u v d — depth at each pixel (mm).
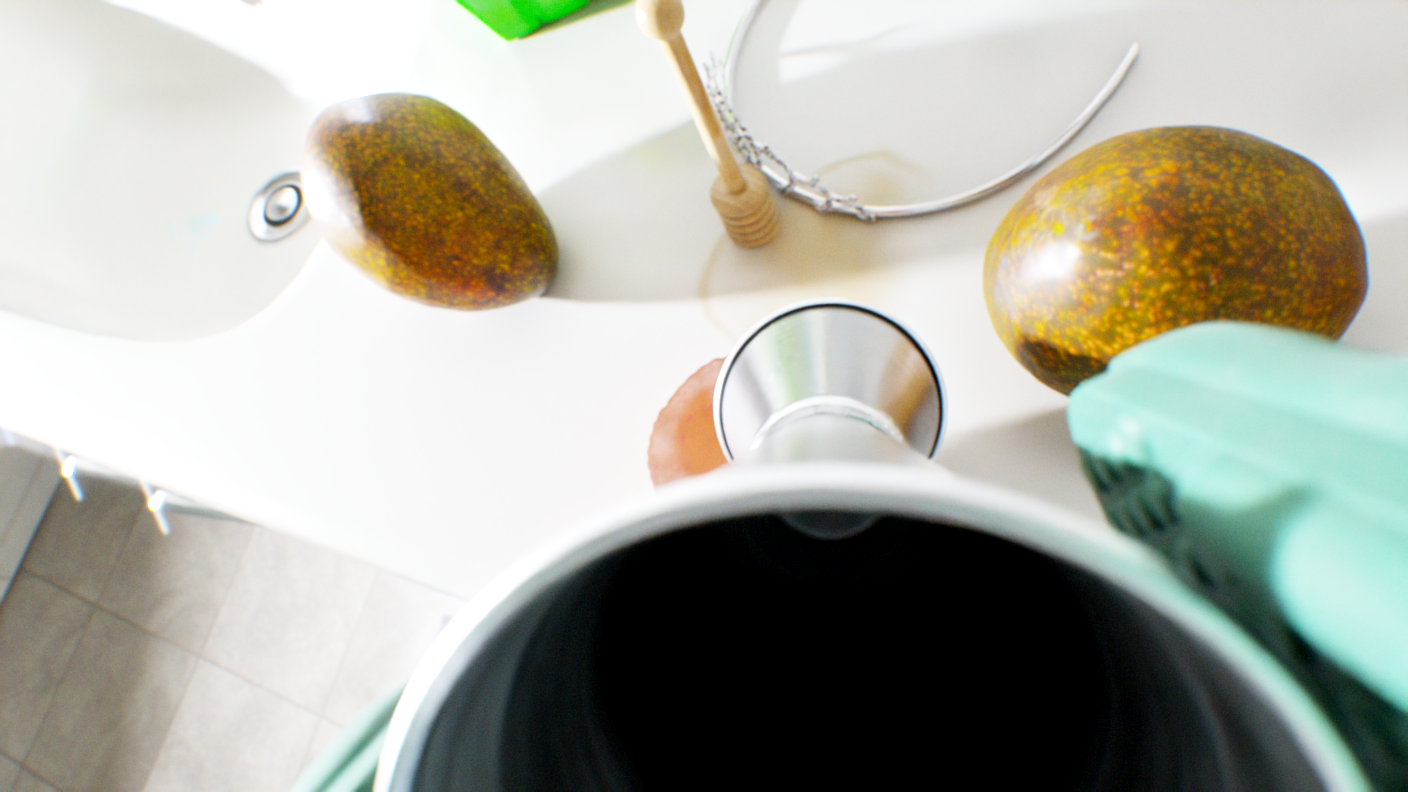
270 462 320
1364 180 224
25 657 1477
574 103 328
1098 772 53
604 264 298
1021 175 254
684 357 275
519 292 281
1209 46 250
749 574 93
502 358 299
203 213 591
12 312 472
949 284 253
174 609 1400
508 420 290
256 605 1346
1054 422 230
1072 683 57
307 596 1318
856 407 102
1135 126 249
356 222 253
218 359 348
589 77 330
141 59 609
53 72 588
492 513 280
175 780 1289
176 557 1436
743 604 88
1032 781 59
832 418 91
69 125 601
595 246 302
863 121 281
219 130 613
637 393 276
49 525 1567
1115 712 51
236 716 1290
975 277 251
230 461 327
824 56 295
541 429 284
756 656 83
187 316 554
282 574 1349
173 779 1290
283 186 572
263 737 1261
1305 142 232
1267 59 243
